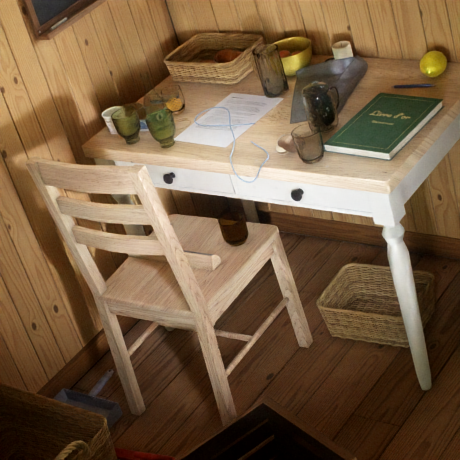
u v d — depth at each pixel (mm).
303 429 2884
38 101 3506
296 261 4081
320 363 3569
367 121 3133
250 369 3636
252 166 3143
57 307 3696
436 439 3150
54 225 3640
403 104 3163
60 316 3713
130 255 3506
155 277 3374
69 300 3736
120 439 3509
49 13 3476
